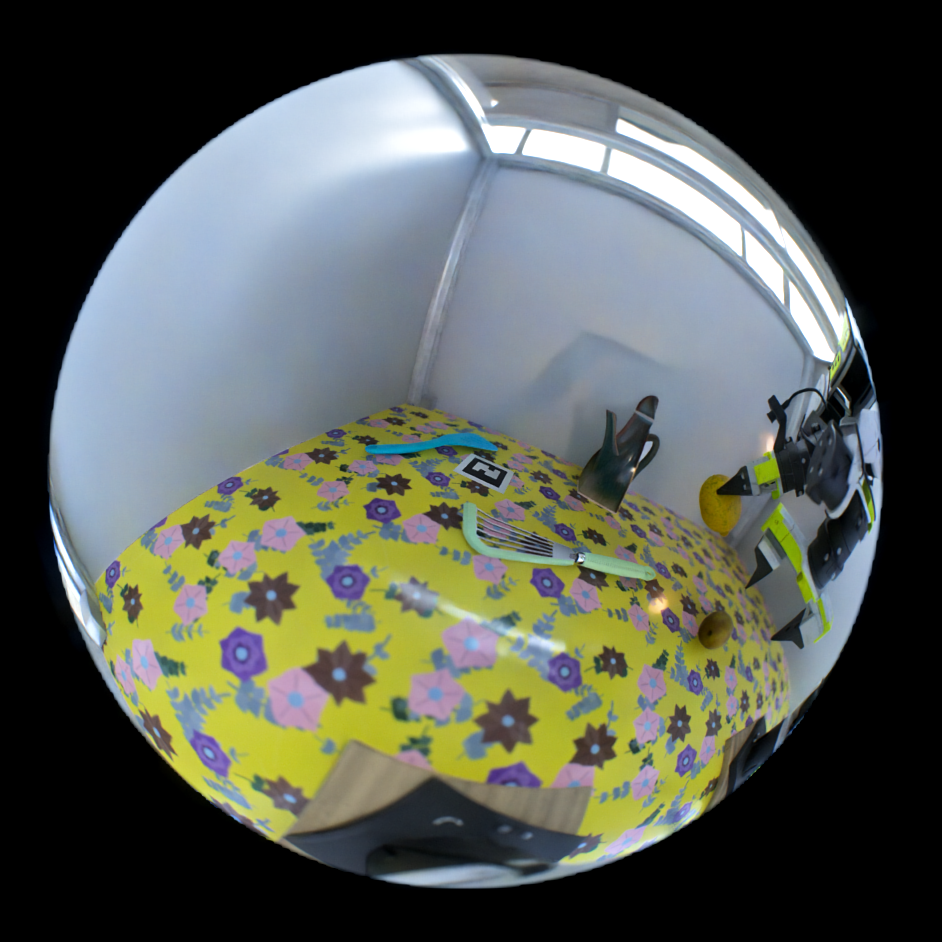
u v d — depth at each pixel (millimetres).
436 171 248
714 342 374
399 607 195
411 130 116
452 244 459
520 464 538
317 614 161
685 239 268
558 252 429
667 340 433
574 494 489
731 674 128
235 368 194
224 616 115
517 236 437
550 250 433
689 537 480
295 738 68
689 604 266
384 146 126
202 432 178
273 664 109
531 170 310
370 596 195
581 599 253
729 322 323
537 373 587
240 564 162
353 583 200
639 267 375
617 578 297
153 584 81
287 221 135
